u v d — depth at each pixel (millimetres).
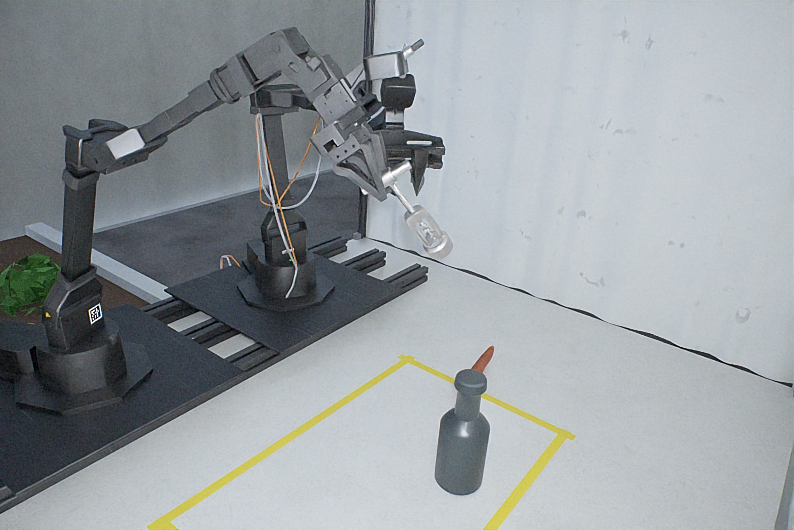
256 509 844
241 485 882
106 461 909
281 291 1297
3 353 990
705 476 961
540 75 1344
